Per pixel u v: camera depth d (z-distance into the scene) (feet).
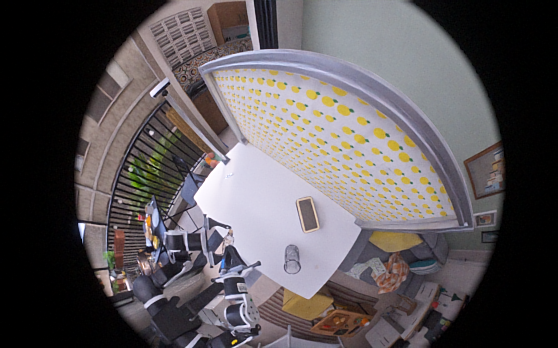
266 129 1.423
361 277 2.065
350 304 2.537
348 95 0.456
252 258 1.655
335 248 1.710
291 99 0.743
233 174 2.191
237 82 0.836
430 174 0.333
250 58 0.408
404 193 0.635
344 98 0.489
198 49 1.511
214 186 2.103
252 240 1.772
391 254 2.176
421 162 0.362
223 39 1.659
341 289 2.944
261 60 0.426
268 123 1.261
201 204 1.964
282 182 2.131
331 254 1.675
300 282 1.498
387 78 0.752
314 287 1.447
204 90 2.856
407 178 0.530
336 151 0.936
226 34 1.681
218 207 1.957
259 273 2.142
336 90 0.476
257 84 0.759
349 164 0.948
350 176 1.078
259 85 0.761
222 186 2.104
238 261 0.670
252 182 2.132
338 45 0.751
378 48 0.441
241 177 2.167
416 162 0.397
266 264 1.625
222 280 0.554
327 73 0.345
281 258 1.670
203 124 2.985
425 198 0.448
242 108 1.287
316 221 1.701
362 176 0.937
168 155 8.363
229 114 1.621
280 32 0.622
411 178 0.497
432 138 0.182
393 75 0.639
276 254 1.695
